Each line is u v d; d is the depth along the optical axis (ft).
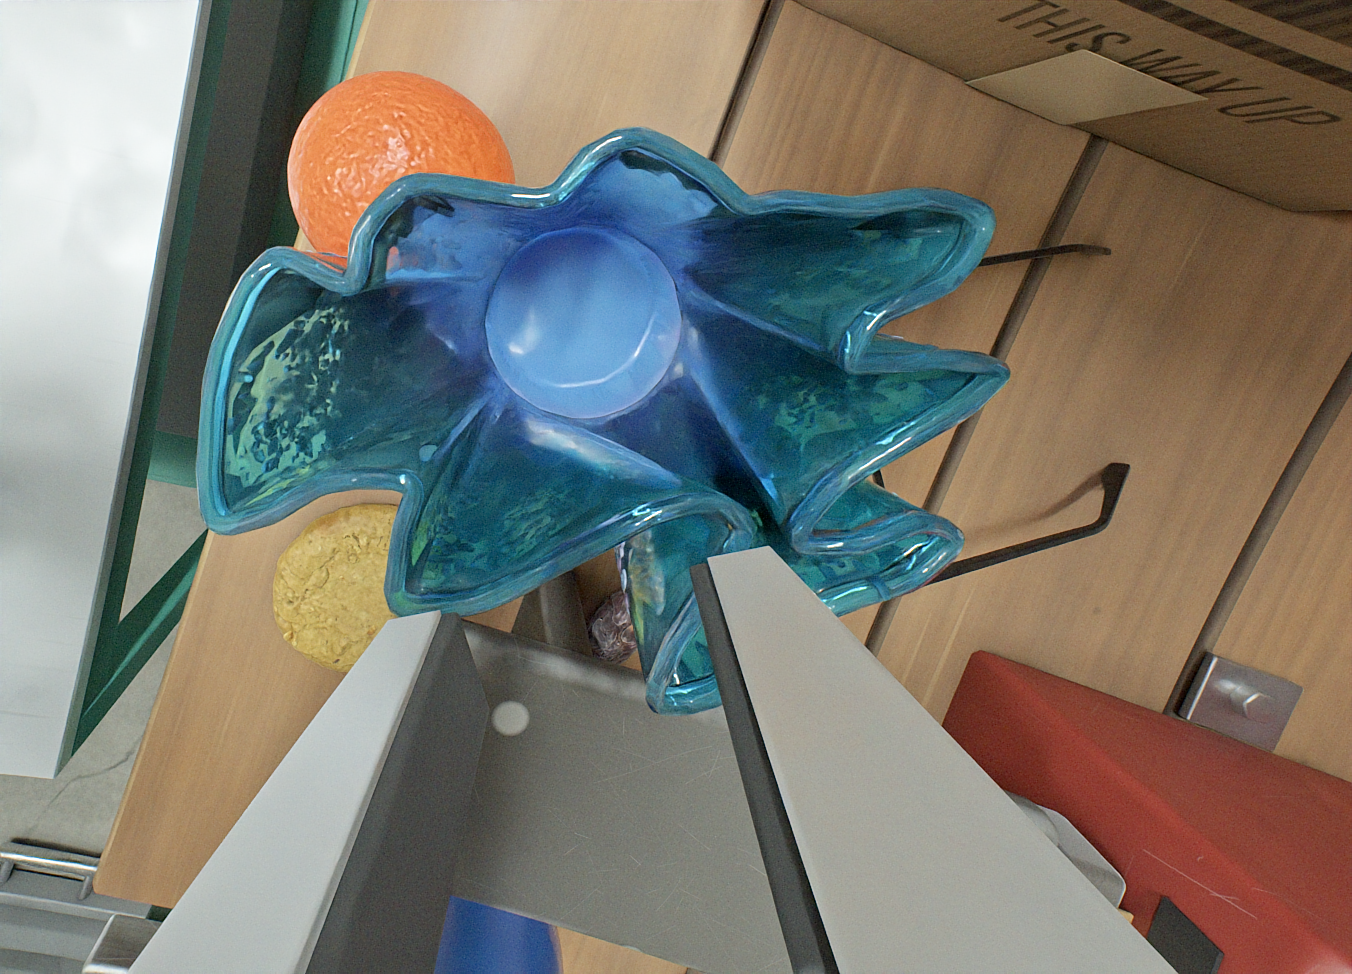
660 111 0.916
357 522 0.944
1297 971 0.677
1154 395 0.996
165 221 1.423
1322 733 1.073
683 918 0.775
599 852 0.761
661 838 0.762
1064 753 0.886
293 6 2.454
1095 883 0.787
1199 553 1.031
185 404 2.525
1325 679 1.062
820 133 0.928
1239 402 1.002
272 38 2.367
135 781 1.014
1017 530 1.017
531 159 0.918
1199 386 0.997
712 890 0.772
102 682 1.686
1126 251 0.967
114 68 1.371
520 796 0.749
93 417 1.463
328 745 0.165
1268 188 0.917
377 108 0.630
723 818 0.762
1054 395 0.991
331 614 0.958
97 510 1.491
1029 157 0.944
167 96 1.382
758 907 0.777
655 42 0.904
